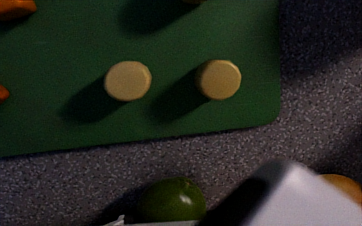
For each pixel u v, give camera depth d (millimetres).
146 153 245
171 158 249
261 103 229
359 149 264
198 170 255
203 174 257
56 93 211
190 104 224
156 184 223
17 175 241
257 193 70
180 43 208
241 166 258
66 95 213
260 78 222
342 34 228
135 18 200
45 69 205
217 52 213
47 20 195
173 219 200
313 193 69
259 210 65
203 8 202
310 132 253
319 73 237
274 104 230
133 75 179
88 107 217
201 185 260
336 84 241
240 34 210
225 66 183
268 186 71
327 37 228
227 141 249
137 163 247
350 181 234
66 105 215
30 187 245
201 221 81
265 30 211
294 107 244
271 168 79
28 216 254
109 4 196
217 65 182
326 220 67
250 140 250
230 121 231
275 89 226
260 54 216
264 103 229
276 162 80
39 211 254
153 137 229
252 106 229
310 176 72
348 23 226
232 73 185
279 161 80
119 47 205
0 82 205
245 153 254
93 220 262
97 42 203
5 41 197
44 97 212
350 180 236
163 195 208
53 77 208
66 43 201
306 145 257
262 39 213
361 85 244
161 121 226
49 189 248
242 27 209
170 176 254
